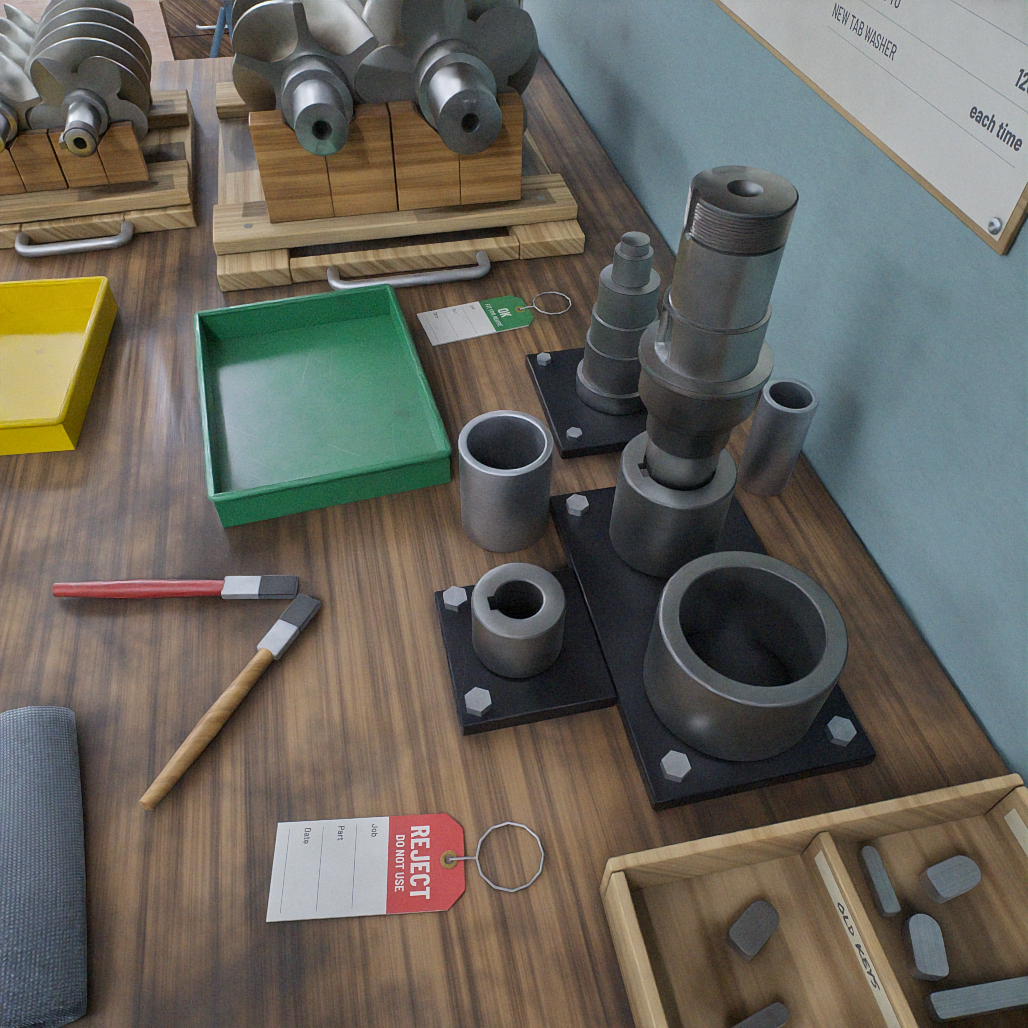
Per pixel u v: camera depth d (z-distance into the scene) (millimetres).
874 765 431
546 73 1028
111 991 357
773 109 564
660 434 431
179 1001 355
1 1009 332
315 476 521
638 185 827
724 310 365
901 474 489
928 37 407
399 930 375
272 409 602
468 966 365
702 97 663
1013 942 371
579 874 392
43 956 348
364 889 385
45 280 659
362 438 583
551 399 604
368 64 667
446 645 462
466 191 735
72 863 380
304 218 721
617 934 360
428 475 549
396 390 618
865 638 483
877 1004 341
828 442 561
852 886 357
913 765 431
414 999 357
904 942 369
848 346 521
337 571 509
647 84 766
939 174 414
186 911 378
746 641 466
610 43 842
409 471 542
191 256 740
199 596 495
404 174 711
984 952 368
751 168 358
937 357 444
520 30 673
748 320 371
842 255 513
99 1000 354
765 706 375
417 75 668
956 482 444
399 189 720
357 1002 355
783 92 549
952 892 376
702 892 383
